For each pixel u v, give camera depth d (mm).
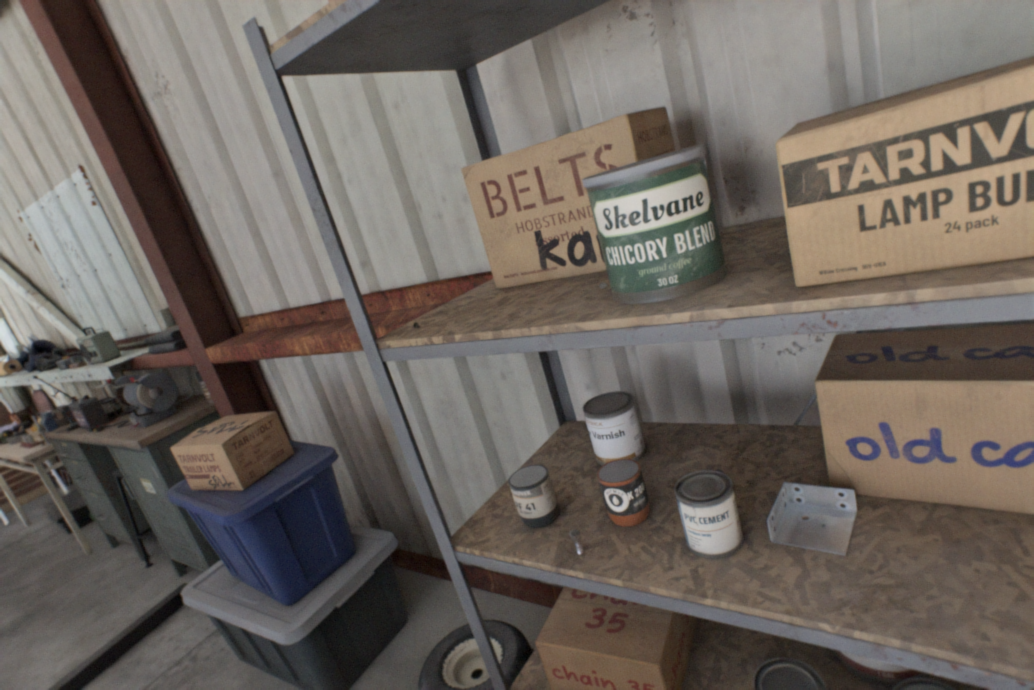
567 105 1418
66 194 3174
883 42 1018
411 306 1961
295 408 2693
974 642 629
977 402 752
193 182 2452
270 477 1968
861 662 1017
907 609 686
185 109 2258
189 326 2527
